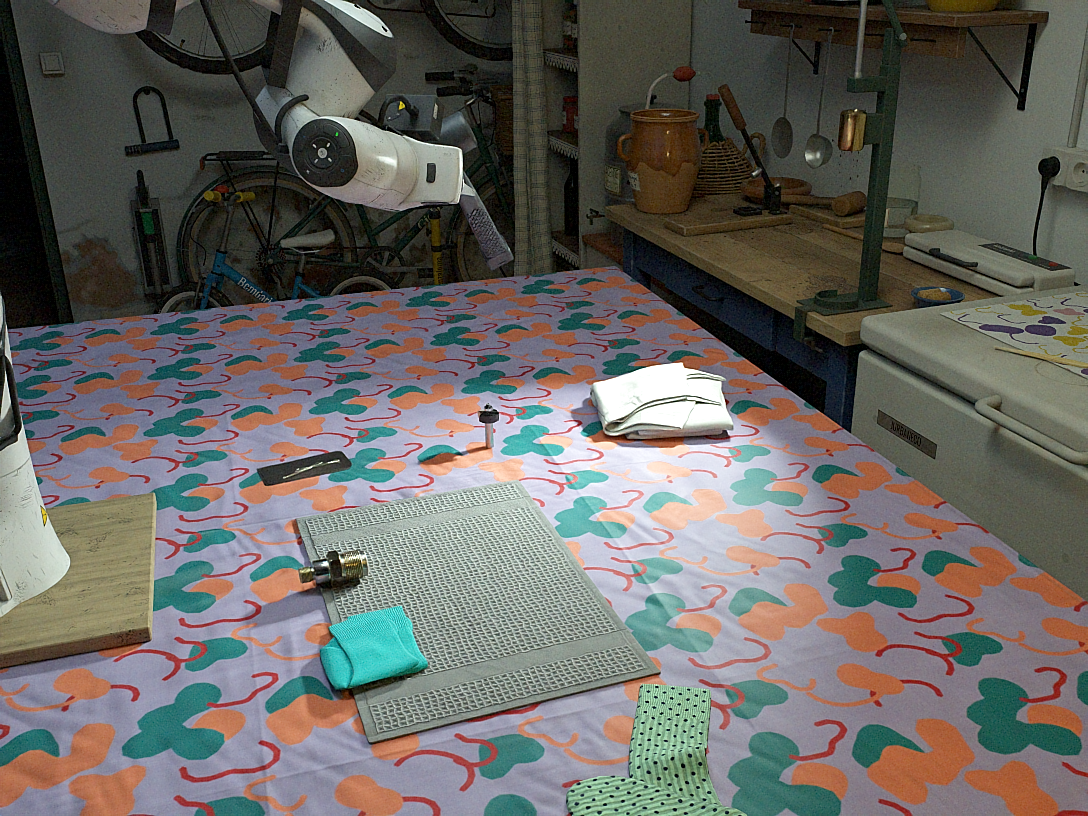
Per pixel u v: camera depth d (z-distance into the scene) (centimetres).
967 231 253.0
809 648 110.4
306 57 114.5
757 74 328.9
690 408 158.7
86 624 113.2
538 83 381.9
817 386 323.3
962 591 119.6
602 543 130.4
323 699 104.1
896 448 188.5
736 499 140.2
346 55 113.8
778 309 218.8
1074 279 213.5
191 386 179.8
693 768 93.0
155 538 133.2
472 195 146.0
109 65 399.5
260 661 109.8
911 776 93.2
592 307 215.7
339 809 90.7
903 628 113.3
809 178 310.9
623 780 92.5
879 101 199.5
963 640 111.2
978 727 98.9
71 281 422.1
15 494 115.6
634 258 294.6
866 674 106.3
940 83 254.1
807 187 292.5
